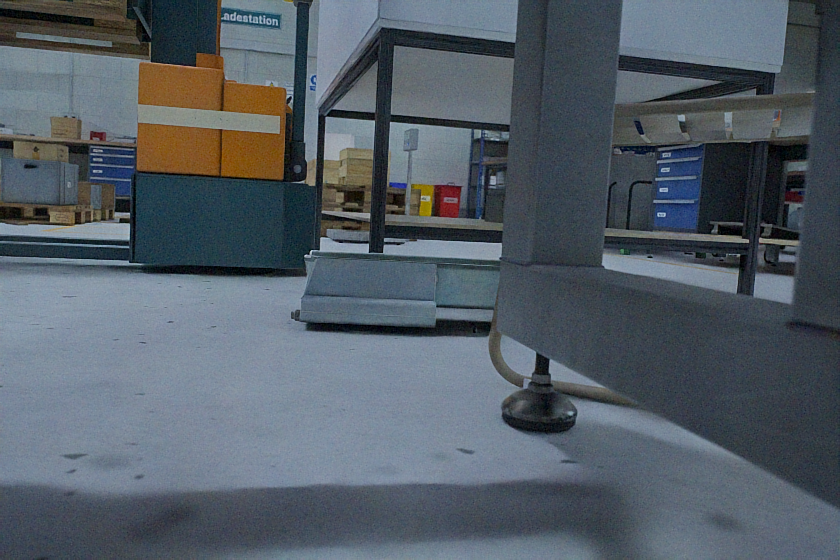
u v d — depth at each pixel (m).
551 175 0.866
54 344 1.255
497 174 10.634
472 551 0.577
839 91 0.422
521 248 0.893
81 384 1.007
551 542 0.601
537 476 0.751
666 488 0.738
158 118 2.397
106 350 1.231
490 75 2.629
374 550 0.569
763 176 2.341
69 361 1.137
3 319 1.462
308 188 2.578
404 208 5.894
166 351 1.250
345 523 0.615
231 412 0.915
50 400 0.923
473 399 1.045
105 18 2.404
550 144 0.862
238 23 9.834
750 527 0.653
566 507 0.675
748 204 2.366
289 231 2.538
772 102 0.972
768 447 0.469
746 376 0.491
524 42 0.906
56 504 0.620
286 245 2.535
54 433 0.799
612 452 0.842
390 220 2.126
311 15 10.053
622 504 0.690
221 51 9.821
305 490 0.680
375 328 1.606
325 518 0.622
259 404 0.958
